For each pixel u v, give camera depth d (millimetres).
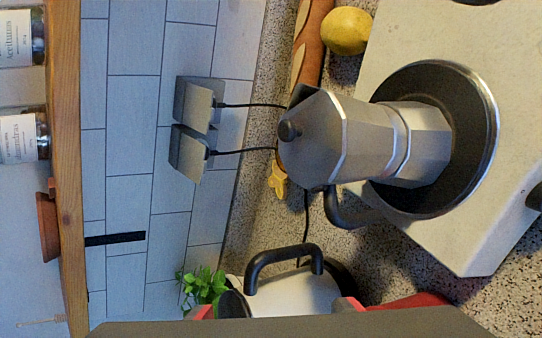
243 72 670
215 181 814
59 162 467
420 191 376
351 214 329
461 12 297
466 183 319
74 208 516
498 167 293
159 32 580
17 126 467
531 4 249
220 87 633
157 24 570
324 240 673
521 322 340
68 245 551
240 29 612
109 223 799
